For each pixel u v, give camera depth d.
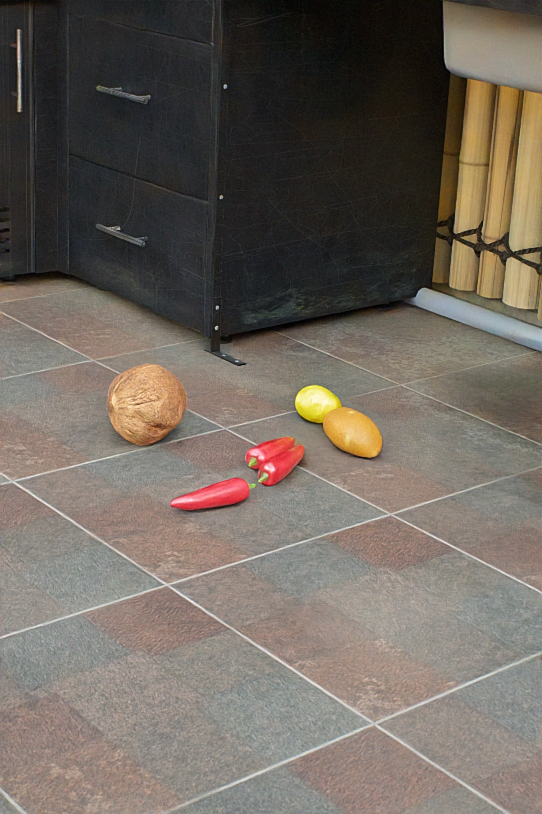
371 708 1.727
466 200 3.156
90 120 3.031
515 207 3.053
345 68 2.862
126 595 1.953
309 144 2.863
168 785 1.570
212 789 1.567
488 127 3.099
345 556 2.088
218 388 2.690
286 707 1.721
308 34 2.781
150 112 2.864
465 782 1.600
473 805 1.562
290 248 2.913
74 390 2.647
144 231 2.955
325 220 2.949
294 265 2.933
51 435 2.448
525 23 2.185
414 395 2.703
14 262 3.167
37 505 2.196
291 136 2.830
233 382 2.723
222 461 2.381
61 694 1.724
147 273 2.975
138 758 1.613
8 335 2.911
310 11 2.768
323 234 2.957
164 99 2.821
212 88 2.701
